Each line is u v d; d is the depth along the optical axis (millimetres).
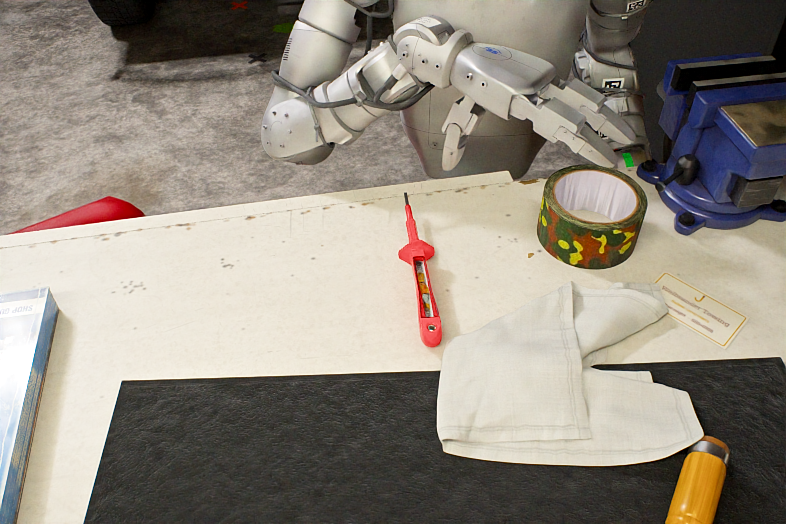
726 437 555
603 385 571
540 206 759
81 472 543
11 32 2967
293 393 589
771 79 682
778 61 1792
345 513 515
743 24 1760
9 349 590
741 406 575
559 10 718
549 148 2341
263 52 2807
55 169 2287
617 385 572
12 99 2590
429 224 740
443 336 635
